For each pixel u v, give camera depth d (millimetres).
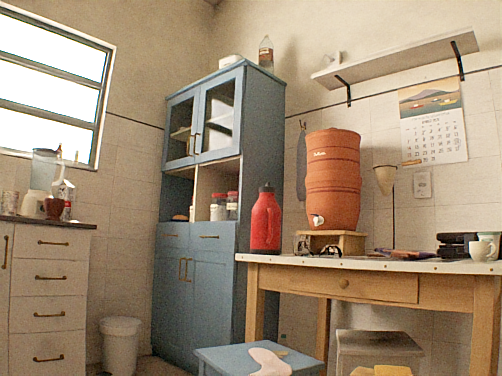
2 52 1627
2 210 1280
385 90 1617
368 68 1573
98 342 1893
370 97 1674
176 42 2508
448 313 1267
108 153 2056
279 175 1980
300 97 2006
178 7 2539
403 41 1569
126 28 2186
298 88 2027
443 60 1414
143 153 2246
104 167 2031
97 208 1979
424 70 1479
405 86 1539
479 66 1293
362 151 1672
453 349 1222
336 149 1462
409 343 1109
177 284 1976
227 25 2648
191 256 1913
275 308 1867
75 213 1874
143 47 2285
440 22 1434
